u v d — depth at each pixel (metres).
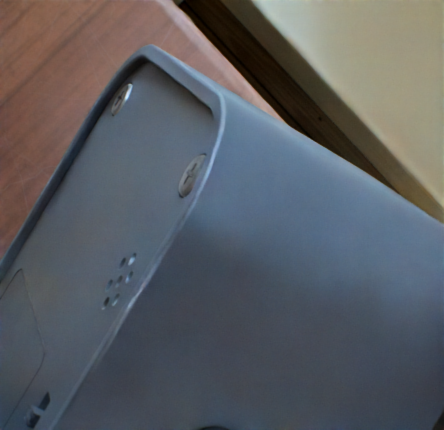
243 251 0.136
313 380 0.142
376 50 0.593
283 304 0.139
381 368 0.144
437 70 0.593
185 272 0.135
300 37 0.593
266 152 0.140
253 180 0.137
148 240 0.145
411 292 0.144
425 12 0.590
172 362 0.137
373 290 0.142
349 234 0.141
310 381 0.142
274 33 0.670
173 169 0.150
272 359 0.140
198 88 0.152
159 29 0.465
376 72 0.594
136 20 0.465
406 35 0.592
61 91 0.469
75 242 0.172
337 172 0.146
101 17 0.465
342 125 1.052
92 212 0.172
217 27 1.315
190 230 0.134
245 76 1.321
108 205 0.167
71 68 0.468
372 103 0.596
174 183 0.147
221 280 0.136
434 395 0.146
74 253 0.170
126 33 0.465
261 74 1.320
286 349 0.140
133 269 0.144
